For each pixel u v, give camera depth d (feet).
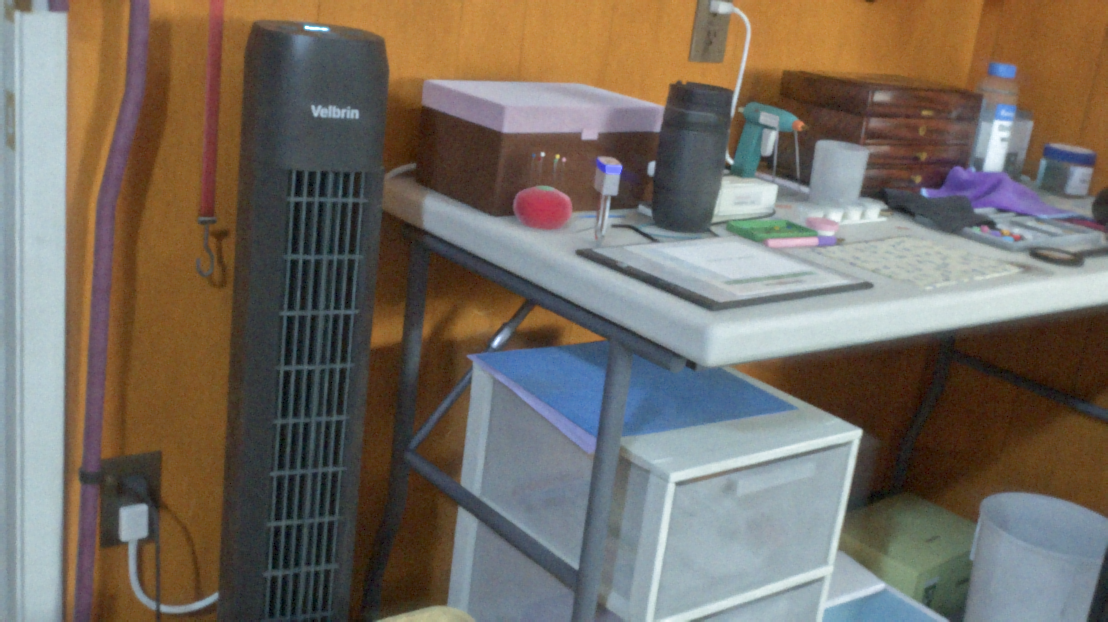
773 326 3.896
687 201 4.774
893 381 8.052
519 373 4.990
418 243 5.042
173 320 4.885
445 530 6.086
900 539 7.243
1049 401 7.318
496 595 6.420
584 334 6.255
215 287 4.951
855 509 8.168
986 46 7.432
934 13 7.171
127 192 4.622
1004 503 6.747
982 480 7.715
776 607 6.081
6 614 4.964
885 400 8.062
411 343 5.166
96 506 4.748
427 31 5.184
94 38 4.381
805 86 6.076
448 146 4.897
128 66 4.338
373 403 5.592
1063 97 7.085
